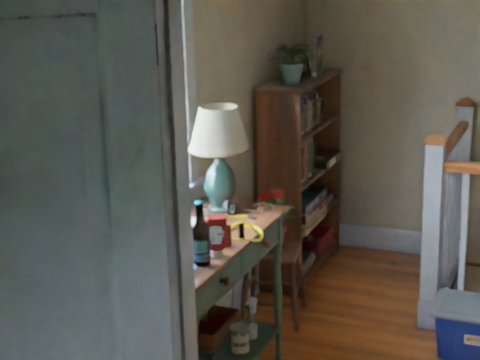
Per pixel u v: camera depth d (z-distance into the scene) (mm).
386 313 4460
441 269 4476
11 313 1768
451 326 3871
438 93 4971
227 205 3719
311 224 4678
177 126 1860
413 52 4966
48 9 1623
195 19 3773
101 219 1778
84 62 1678
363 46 5081
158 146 1763
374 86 5120
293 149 4456
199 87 3875
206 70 3929
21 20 1623
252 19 4402
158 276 1842
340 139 5306
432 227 4108
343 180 5374
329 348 4093
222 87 4118
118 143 1735
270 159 4528
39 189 1715
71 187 1734
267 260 4219
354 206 5392
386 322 4356
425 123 5052
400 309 4503
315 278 4943
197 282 2961
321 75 4822
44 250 1753
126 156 1748
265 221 3587
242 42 4304
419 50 4948
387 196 5280
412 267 5071
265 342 3775
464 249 4103
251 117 4511
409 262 5151
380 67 5073
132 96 1718
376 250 5362
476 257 5148
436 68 4935
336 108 5089
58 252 1763
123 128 1730
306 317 4435
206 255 3092
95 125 1721
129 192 1771
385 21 4984
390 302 4593
